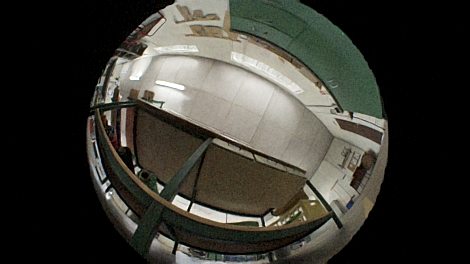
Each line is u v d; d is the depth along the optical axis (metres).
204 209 4.180
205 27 0.717
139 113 0.676
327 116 2.092
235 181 0.745
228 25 0.667
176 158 0.845
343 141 2.350
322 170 3.169
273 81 2.392
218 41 1.232
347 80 0.265
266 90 2.572
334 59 0.221
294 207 0.468
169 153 0.828
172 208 0.159
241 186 0.764
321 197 0.507
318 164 3.468
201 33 0.908
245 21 0.311
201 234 0.132
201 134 0.746
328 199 2.049
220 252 0.442
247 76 2.439
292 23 0.166
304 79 1.414
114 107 0.256
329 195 2.118
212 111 2.741
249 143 3.056
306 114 2.778
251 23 0.324
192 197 0.961
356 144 1.440
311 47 0.301
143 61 1.684
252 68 2.161
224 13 0.376
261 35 0.458
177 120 0.729
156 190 0.236
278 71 1.726
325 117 2.265
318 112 2.354
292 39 0.343
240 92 2.592
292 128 2.929
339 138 2.595
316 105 2.079
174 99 2.556
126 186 0.098
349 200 0.882
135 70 1.735
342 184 1.717
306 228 0.196
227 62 2.242
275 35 0.391
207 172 0.716
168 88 2.411
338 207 1.183
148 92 0.948
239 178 0.736
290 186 0.796
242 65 2.170
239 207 1.078
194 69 2.289
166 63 2.052
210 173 0.719
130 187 0.109
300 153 3.226
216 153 0.667
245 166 0.703
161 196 0.169
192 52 1.871
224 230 0.169
